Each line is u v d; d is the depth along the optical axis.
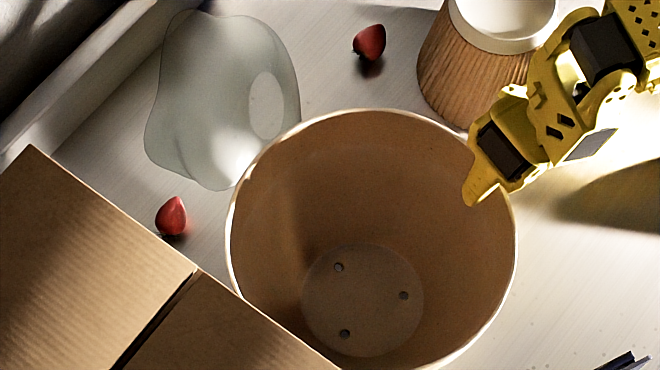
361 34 1.018
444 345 0.897
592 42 0.749
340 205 0.951
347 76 1.029
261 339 0.686
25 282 0.694
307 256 0.956
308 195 0.936
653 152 1.011
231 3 1.052
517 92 0.815
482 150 0.828
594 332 0.951
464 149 0.880
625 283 0.967
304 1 1.055
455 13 0.932
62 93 0.949
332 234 0.961
